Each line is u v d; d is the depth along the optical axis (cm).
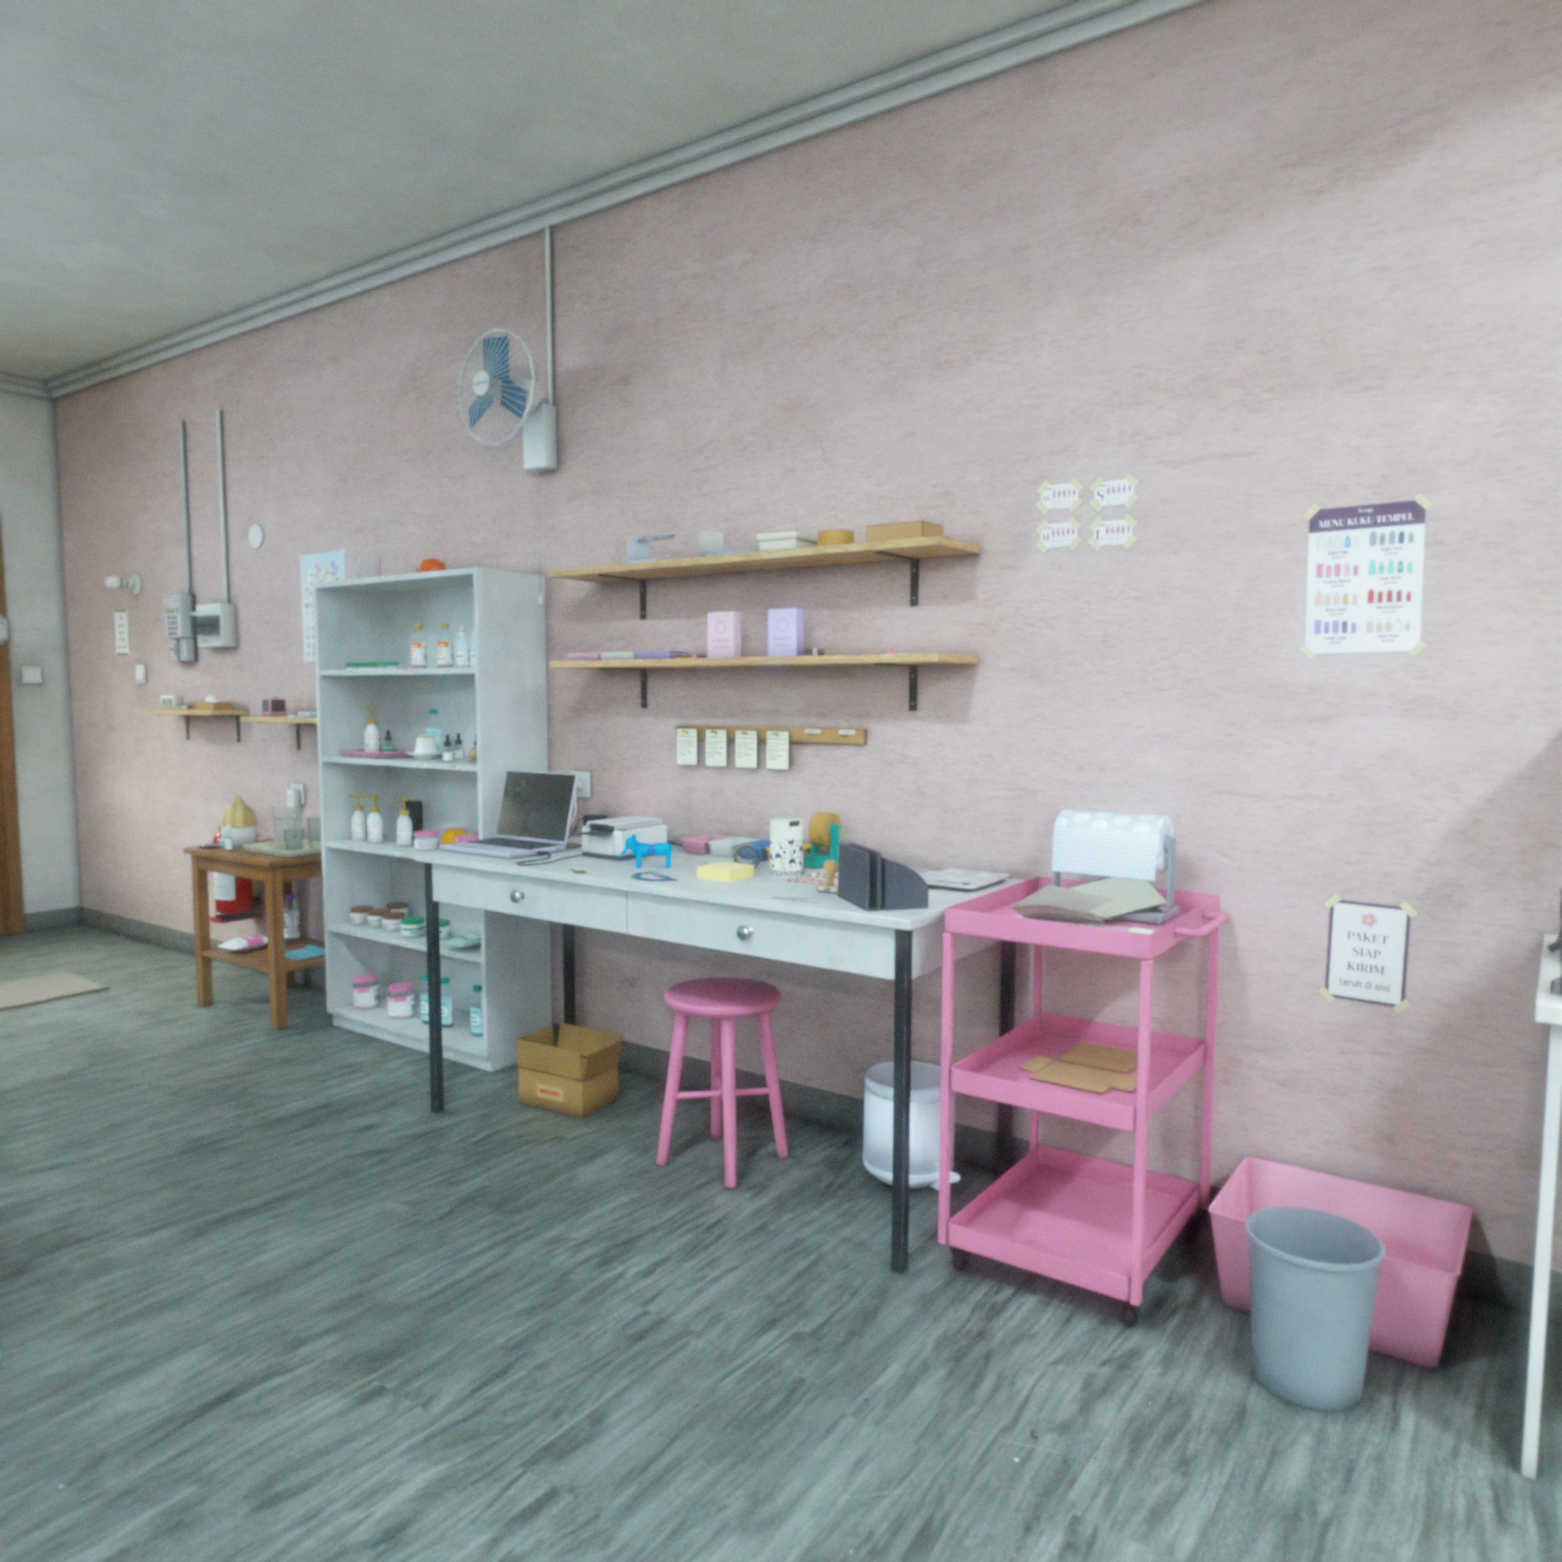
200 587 491.7
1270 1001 243.9
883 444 289.5
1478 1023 221.4
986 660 277.0
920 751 289.6
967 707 281.0
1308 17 226.1
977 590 277.1
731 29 258.9
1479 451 214.5
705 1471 174.9
